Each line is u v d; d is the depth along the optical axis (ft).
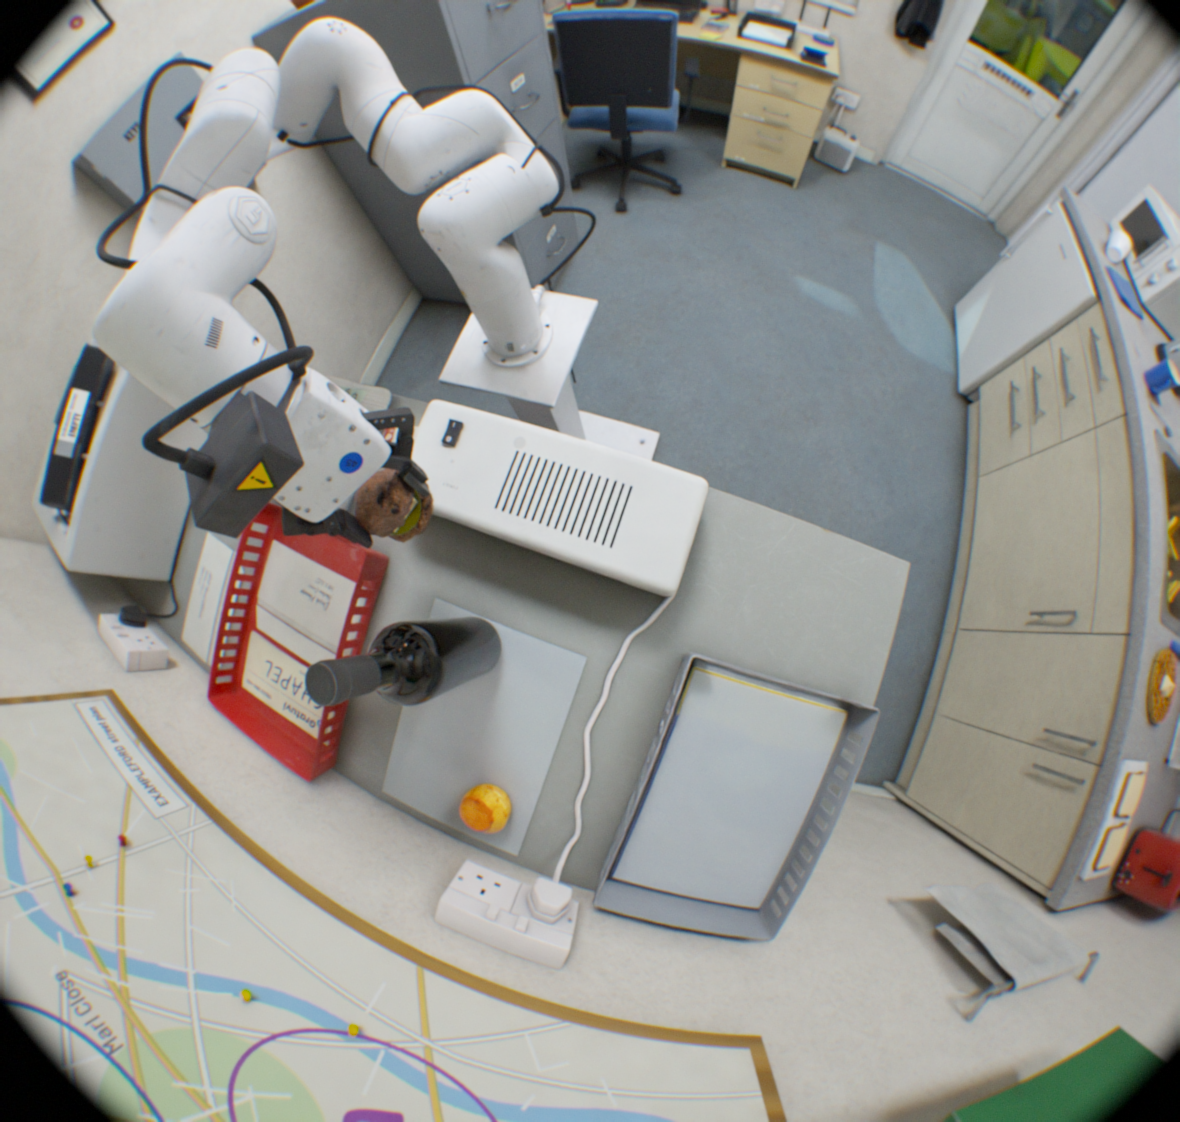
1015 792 2.216
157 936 0.371
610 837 1.555
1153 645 1.398
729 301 5.108
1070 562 2.422
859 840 2.598
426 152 1.046
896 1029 0.710
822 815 1.418
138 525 1.504
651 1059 0.643
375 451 0.995
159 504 1.630
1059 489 2.696
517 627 1.703
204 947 0.447
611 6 3.587
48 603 1.066
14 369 0.847
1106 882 1.131
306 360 0.659
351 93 0.832
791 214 5.343
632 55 2.850
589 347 5.085
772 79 3.522
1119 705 1.477
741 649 1.647
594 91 3.418
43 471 1.188
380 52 0.783
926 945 1.223
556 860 1.547
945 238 5.236
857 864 2.181
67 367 1.292
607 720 1.633
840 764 1.470
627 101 3.545
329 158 2.728
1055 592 2.540
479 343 2.169
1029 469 3.181
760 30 3.218
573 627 1.693
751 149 4.964
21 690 0.571
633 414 4.922
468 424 1.543
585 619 1.695
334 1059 0.373
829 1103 0.447
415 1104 0.345
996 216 5.101
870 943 1.299
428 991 0.708
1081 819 1.455
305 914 0.767
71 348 1.272
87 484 1.117
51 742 0.542
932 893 1.460
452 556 1.759
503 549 1.752
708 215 5.374
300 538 1.800
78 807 0.473
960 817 2.698
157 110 0.853
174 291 0.420
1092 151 2.205
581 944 1.163
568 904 1.199
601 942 1.200
